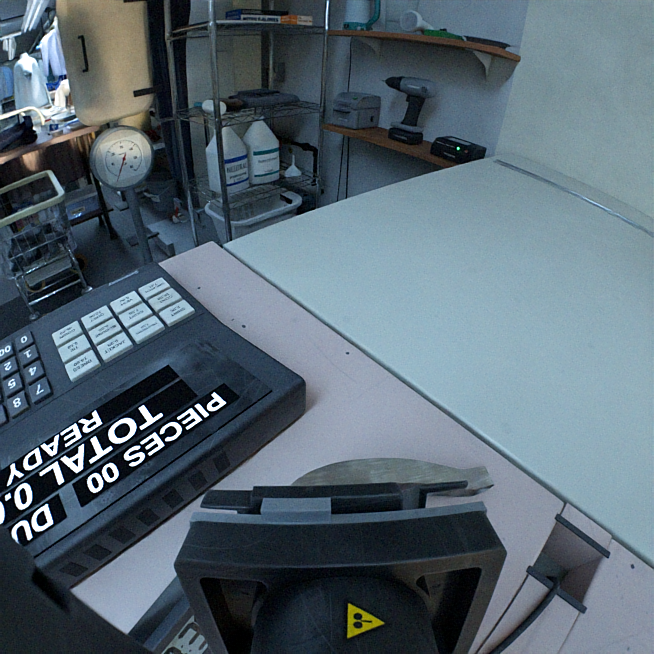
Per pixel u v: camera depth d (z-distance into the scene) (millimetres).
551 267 475
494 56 868
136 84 1192
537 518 216
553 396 300
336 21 1179
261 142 1369
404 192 631
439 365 324
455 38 848
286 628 72
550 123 871
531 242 528
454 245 494
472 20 847
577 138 833
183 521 208
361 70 1243
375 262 444
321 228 503
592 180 862
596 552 193
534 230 565
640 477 232
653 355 347
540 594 175
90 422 219
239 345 283
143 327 296
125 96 1187
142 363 273
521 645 151
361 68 1238
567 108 808
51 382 248
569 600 168
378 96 1218
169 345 289
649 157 698
